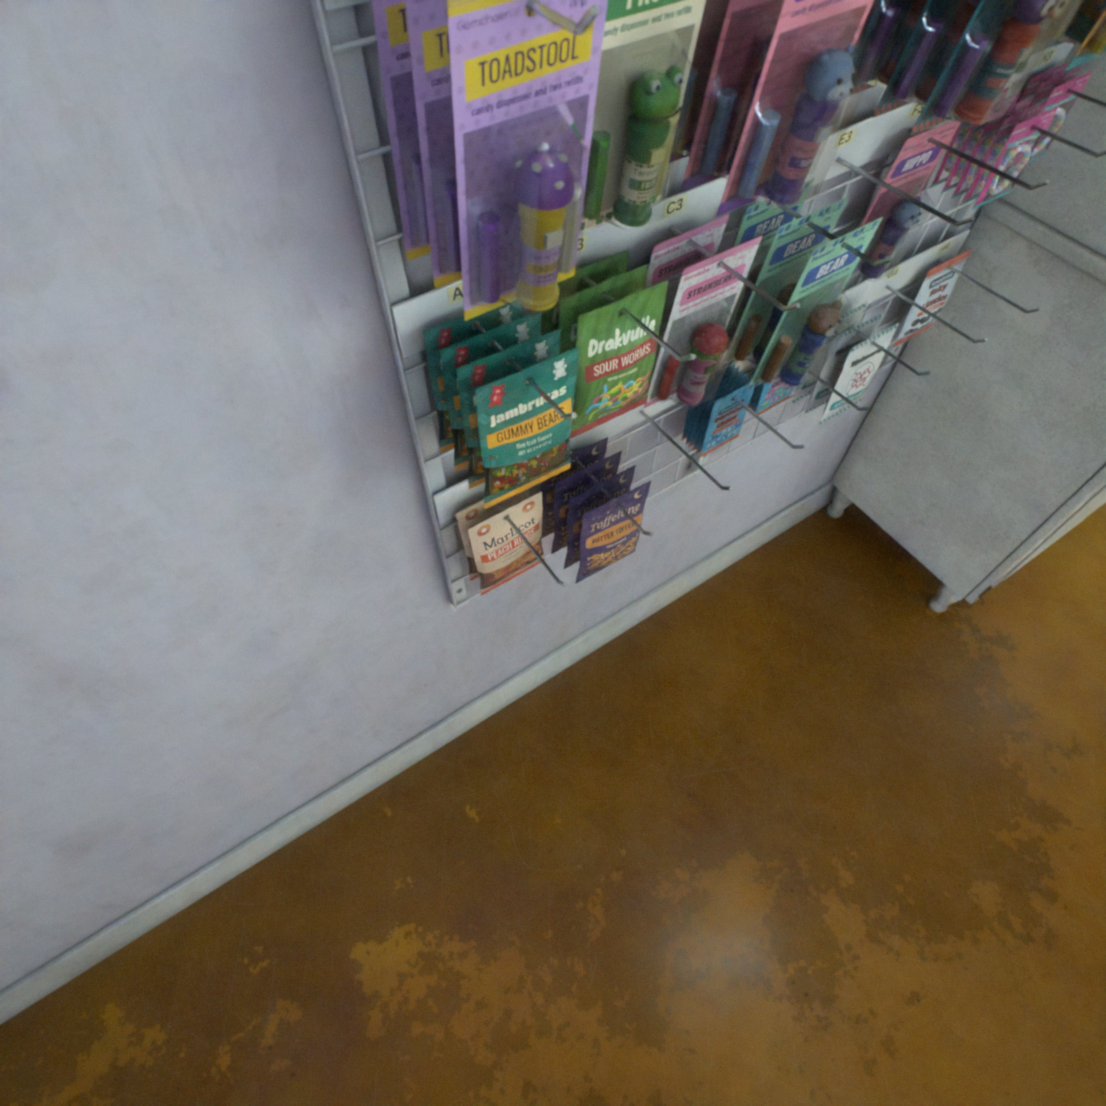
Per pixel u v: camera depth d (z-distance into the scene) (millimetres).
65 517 573
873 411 1492
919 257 1059
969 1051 1178
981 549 1426
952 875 1327
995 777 1429
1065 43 868
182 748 918
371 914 1279
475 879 1313
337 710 1091
